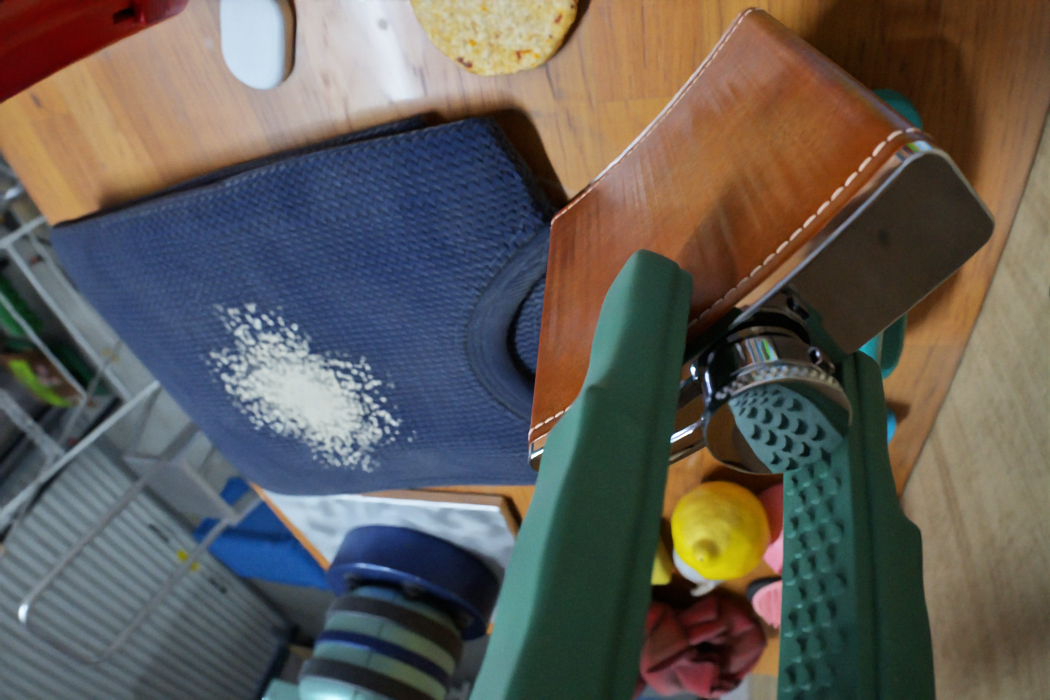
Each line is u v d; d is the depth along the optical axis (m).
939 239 0.084
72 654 1.347
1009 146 0.222
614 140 0.264
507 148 0.261
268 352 0.359
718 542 0.357
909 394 0.326
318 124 0.292
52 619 2.522
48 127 0.330
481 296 0.313
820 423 0.091
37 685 2.390
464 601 0.539
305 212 0.285
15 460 2.404
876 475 0.090
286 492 0.471
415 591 0.532
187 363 0.371
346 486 0.452
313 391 0.357
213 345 0.356
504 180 0.269
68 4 0.174
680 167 0.150
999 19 0.191
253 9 0.246
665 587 0.557
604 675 0.060
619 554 0.068
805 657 0.081
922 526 0.351
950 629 0.293
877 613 0.076
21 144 0.345
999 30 0.194
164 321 0.345
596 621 0.063
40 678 2.419
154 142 0.322
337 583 0.585
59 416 2.596
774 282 0.094
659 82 0.242
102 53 0.286
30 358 2.183
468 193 0.270
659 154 0.167
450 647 0.532
